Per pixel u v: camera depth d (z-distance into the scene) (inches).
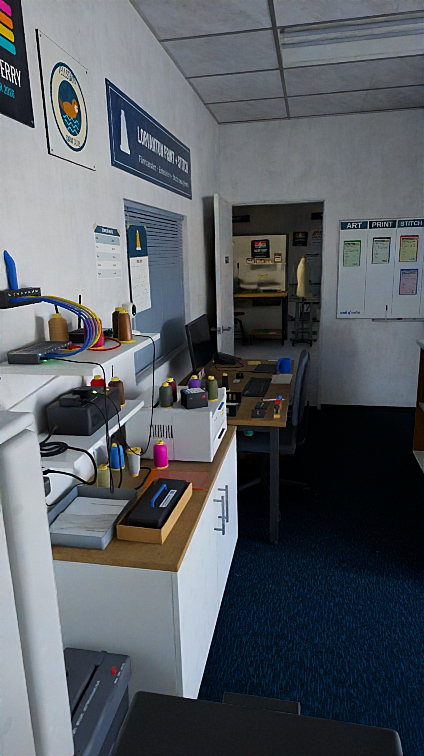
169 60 116.37
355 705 69.25
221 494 83.79
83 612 59.47
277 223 434.99
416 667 75.26
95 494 70.96
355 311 185.28
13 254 56.80
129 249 93.10
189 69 124.90
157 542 59.35
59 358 56.35
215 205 151.33
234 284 354.85
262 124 176.14
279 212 432.44
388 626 83.47
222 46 111.63
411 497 126.33
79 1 71.57
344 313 186.21
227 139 179.55
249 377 134.44
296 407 112.12
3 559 14.71
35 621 16.64
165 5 92.71
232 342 191.94
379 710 68.44
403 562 100.31
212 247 172.14
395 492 129.11
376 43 118.74
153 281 112.79
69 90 68.41
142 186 99.57
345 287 183.86
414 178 171.23
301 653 78.32
